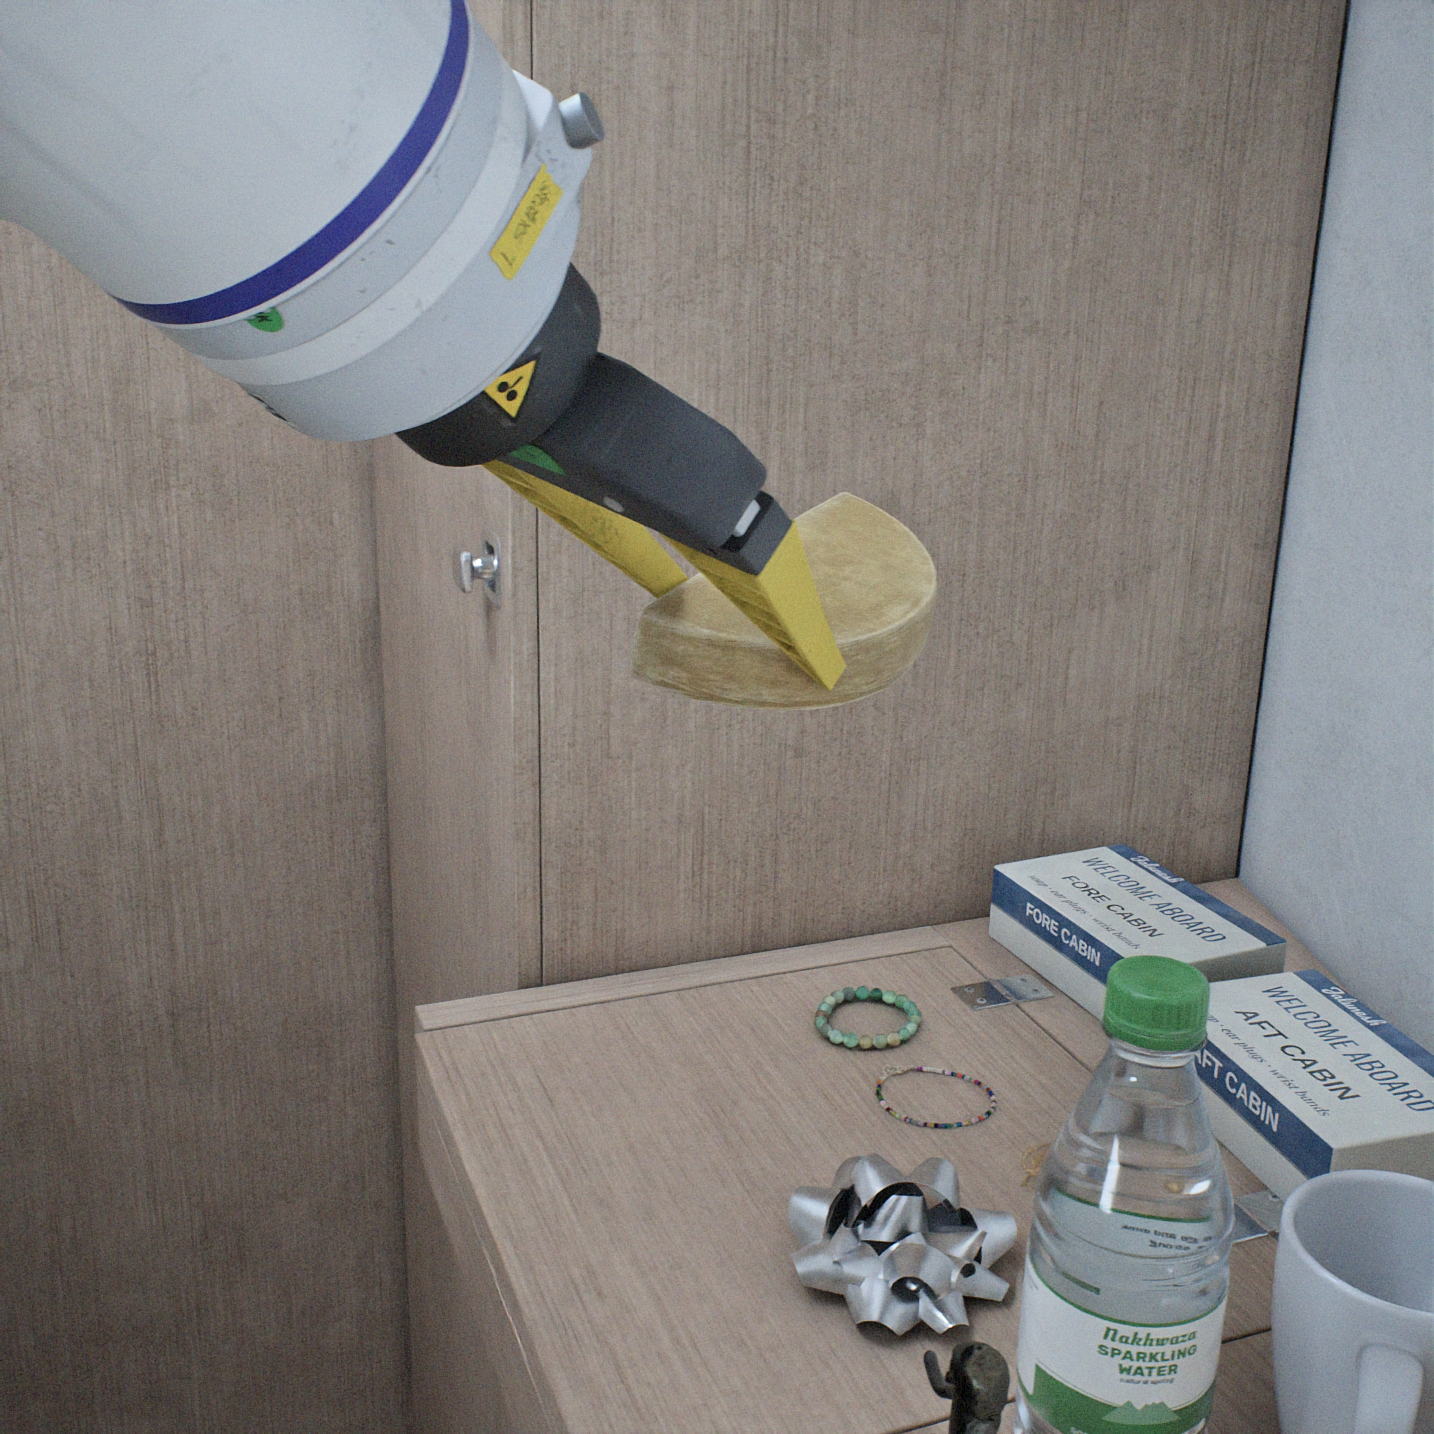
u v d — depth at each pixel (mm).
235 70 287
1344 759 967
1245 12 925
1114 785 1052
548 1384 631
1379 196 920
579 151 361
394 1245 1486
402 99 313
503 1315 739
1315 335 998
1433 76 864
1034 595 987
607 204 824
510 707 888
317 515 1271
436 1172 886
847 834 987
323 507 1270
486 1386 1142
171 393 1206
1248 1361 651
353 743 1334
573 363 397
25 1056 1309
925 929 1019
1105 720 1034
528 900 923
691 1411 616
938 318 910
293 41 291
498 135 340
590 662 892
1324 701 991
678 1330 660
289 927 1360
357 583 1298
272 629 1283
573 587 876
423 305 339
